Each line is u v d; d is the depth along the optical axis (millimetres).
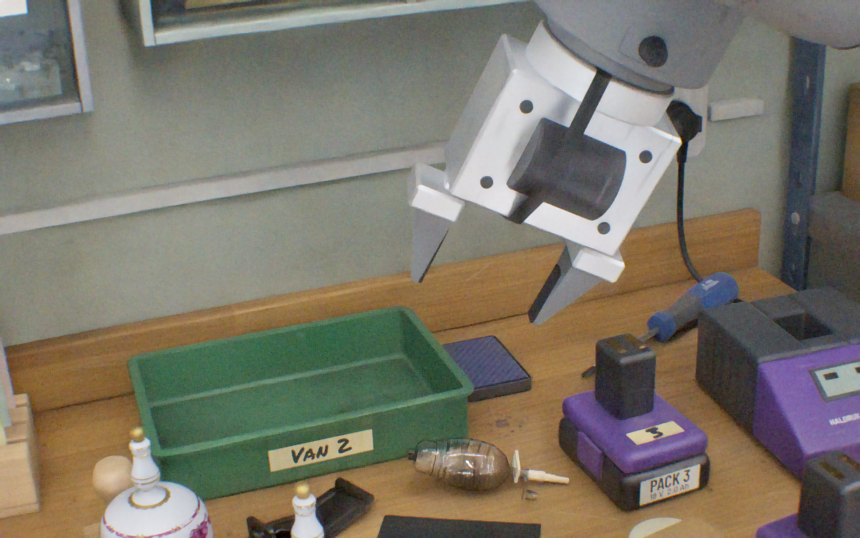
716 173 1178
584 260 557
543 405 966
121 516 719
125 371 995
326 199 1032
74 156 936
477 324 1110
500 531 735
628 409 845
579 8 473
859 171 1165
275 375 1011
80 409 984
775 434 863
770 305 959
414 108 1032
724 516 813
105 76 922
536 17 1042
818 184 1233
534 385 998
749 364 887
